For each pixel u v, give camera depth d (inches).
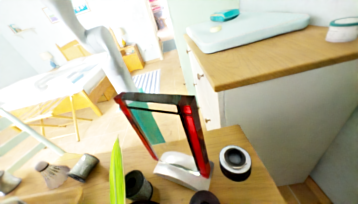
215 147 13.84
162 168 12.39
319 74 15.17
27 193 15.20
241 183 10.76
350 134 20.59
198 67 28.82
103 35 18.75
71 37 125.95
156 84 96.87
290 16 21.95
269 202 9.43
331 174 25.40
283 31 20.64
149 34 127.71
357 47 13.61
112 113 80.71
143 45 133.21
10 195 15.58
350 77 15.61
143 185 10.66
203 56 22.73
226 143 13.88
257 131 20.48
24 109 76.08
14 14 113.68
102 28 18.81
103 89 89.58
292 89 16.21
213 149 13.72
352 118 19.82
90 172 14.62
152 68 127.63
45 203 13.36
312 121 19.77
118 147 12.89
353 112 19.52
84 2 111.00
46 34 123.50
